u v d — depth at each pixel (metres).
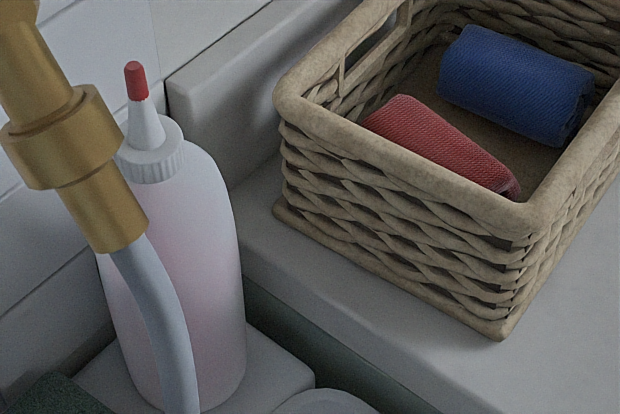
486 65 0.576
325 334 0.572
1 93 0.288
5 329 0.505
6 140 0.293
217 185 0.442
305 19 0.561
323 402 0.559
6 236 0.468
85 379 0.565
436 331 0.528
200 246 0.440
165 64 0.513
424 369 0.517
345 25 0.536
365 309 0.537
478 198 0.455
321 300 0.548
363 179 0.496
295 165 0.529
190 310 0.467
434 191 0.465
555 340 0.524
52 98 0.290
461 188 0.459
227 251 0.462
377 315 0.535
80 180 0.298
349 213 0.531
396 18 0.601
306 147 0.514
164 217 0.425
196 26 0.518
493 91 0.575
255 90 0.556
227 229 0.457
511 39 0.588
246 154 0.585
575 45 0.604
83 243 0.522
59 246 0.506
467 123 0.616
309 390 0.561
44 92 0.289
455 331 0.528
